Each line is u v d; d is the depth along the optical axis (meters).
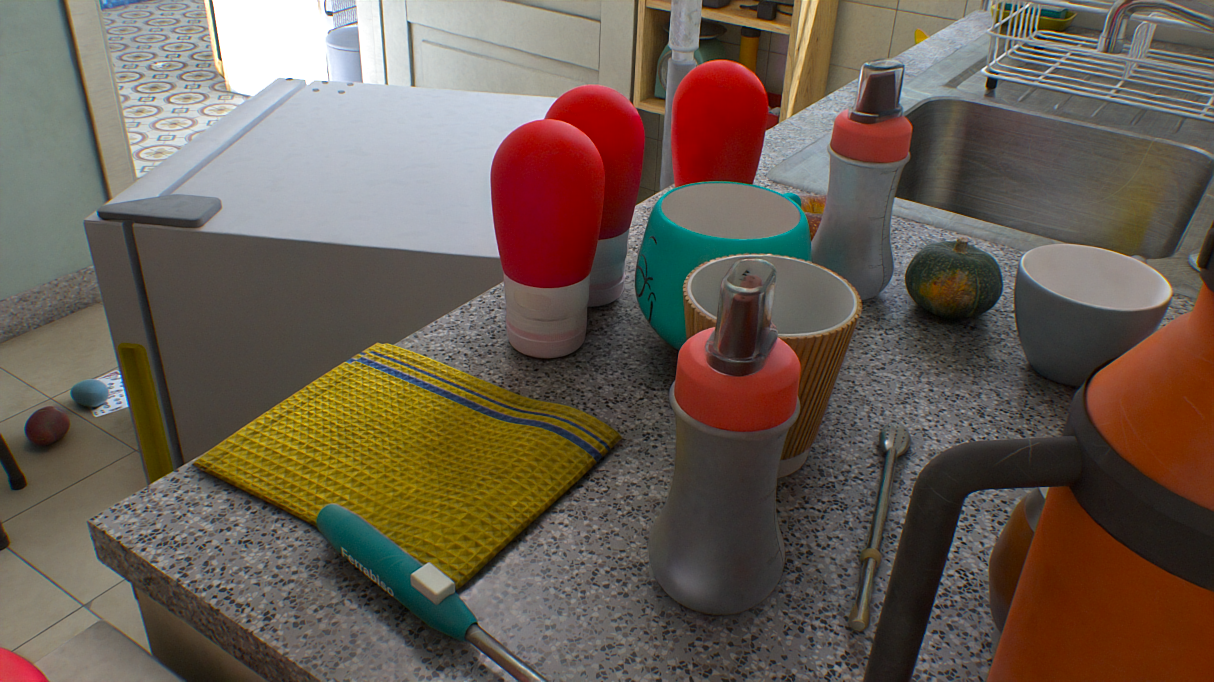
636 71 2.562
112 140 2.443
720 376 0.462
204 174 1.113
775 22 2.318
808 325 0.647
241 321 1.042
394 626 0.518
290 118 1.273
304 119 1.271
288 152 1.176
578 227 0.678
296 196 1.072
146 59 4.294
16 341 2.397
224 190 1.079
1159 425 0.276
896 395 0.715
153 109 3.778
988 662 0.513
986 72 1.322
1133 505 0.277
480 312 0.792
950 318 0.803
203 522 0.578
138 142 3.493
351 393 0.678
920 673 0.505
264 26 3.740
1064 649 0.312
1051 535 0.316
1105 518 0.287
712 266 0.633
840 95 1.290
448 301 1.000
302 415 0.655
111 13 4.892
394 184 1.108
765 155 1.102
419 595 0.508
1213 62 1.415
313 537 0.571
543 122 0.673
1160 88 1.372
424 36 2.974
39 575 1.766
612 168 0.734
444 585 0.504
